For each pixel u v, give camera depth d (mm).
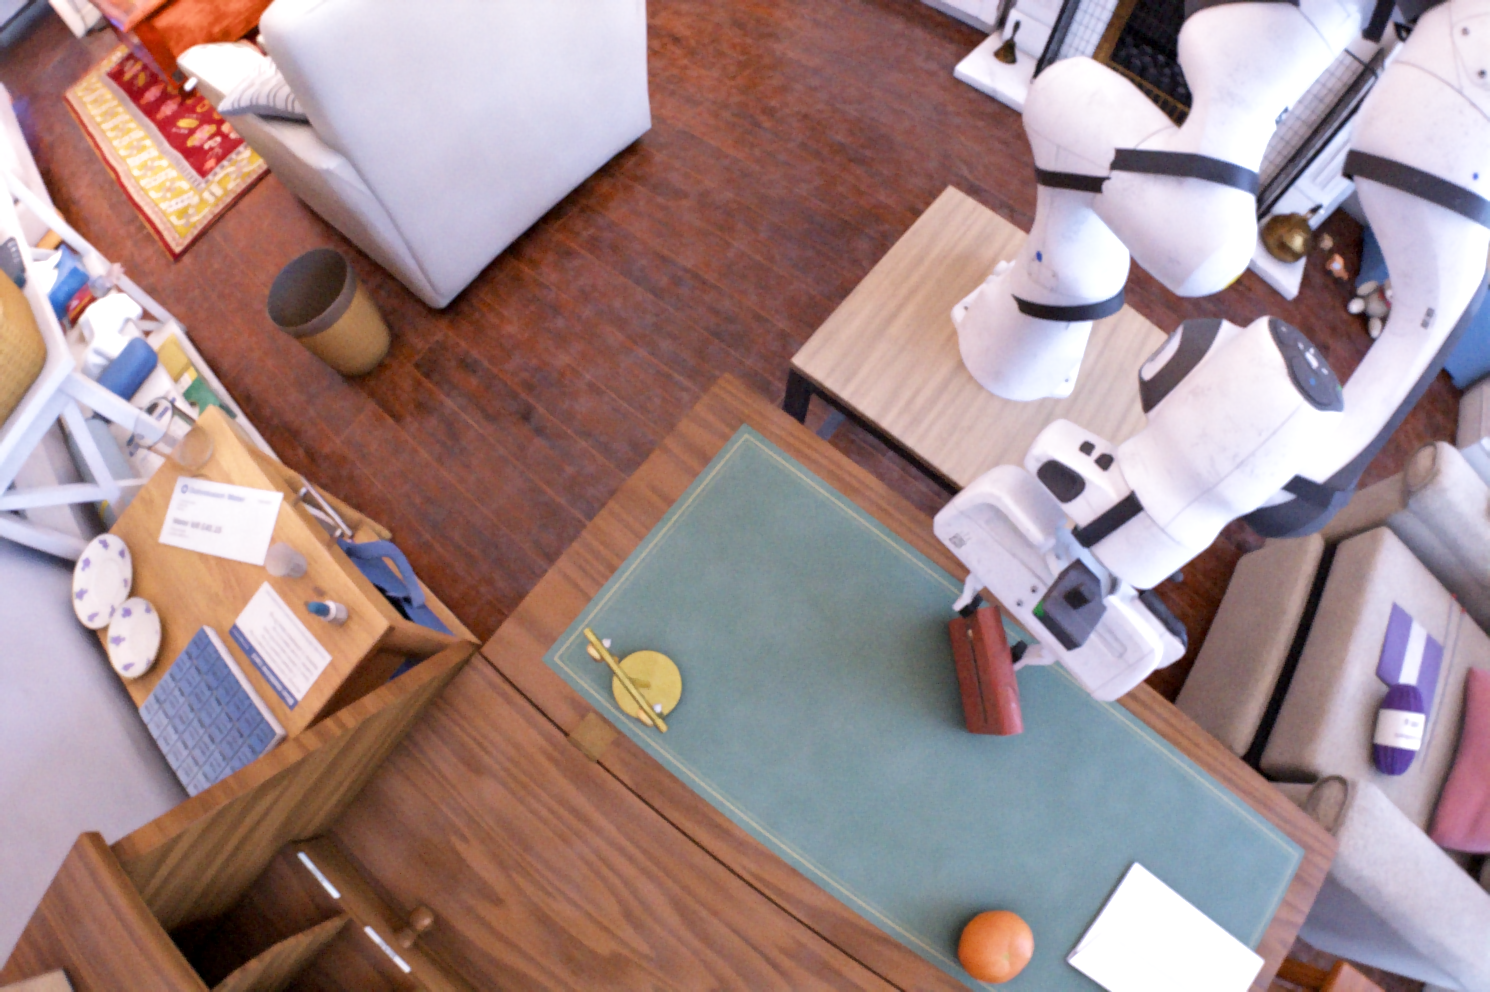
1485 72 187
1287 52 335
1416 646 789
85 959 222
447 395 1475
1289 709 862
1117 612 412
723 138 1746
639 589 585
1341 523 1013
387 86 954
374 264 1614
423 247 1290
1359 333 1561
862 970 470
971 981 462
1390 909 554
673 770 532
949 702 549
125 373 981
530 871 500
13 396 556
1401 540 885
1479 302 253
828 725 544
